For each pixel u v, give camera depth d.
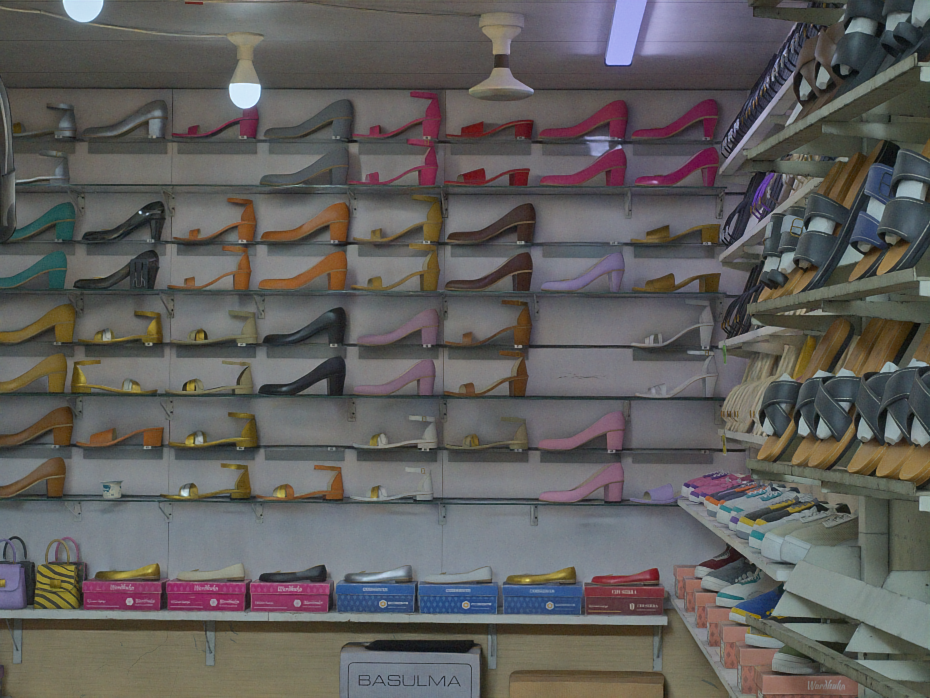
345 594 6.772
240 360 7.009
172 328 7.018
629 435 6.964
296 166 7.015
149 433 6.935
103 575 6.833
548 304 6.980
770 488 5.163
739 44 6.095
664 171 6.977
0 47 6.240
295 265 7.009
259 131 7.022
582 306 6.977
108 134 6.948
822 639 3.761
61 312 6.950
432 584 6.768
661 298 6.969
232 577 6.816
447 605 6.749
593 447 6.967
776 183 5.593
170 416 7.010
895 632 3.026
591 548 6.961
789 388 3.664
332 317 6.920
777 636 3.490
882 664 3.228
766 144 3.611
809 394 3.394
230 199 6.946
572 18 5.698
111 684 7.024
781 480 3.762
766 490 5.160
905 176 2.871
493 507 6.973
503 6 5.532
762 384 5.714
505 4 5.503
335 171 6.851
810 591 3.577
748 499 5.142
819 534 3.890
